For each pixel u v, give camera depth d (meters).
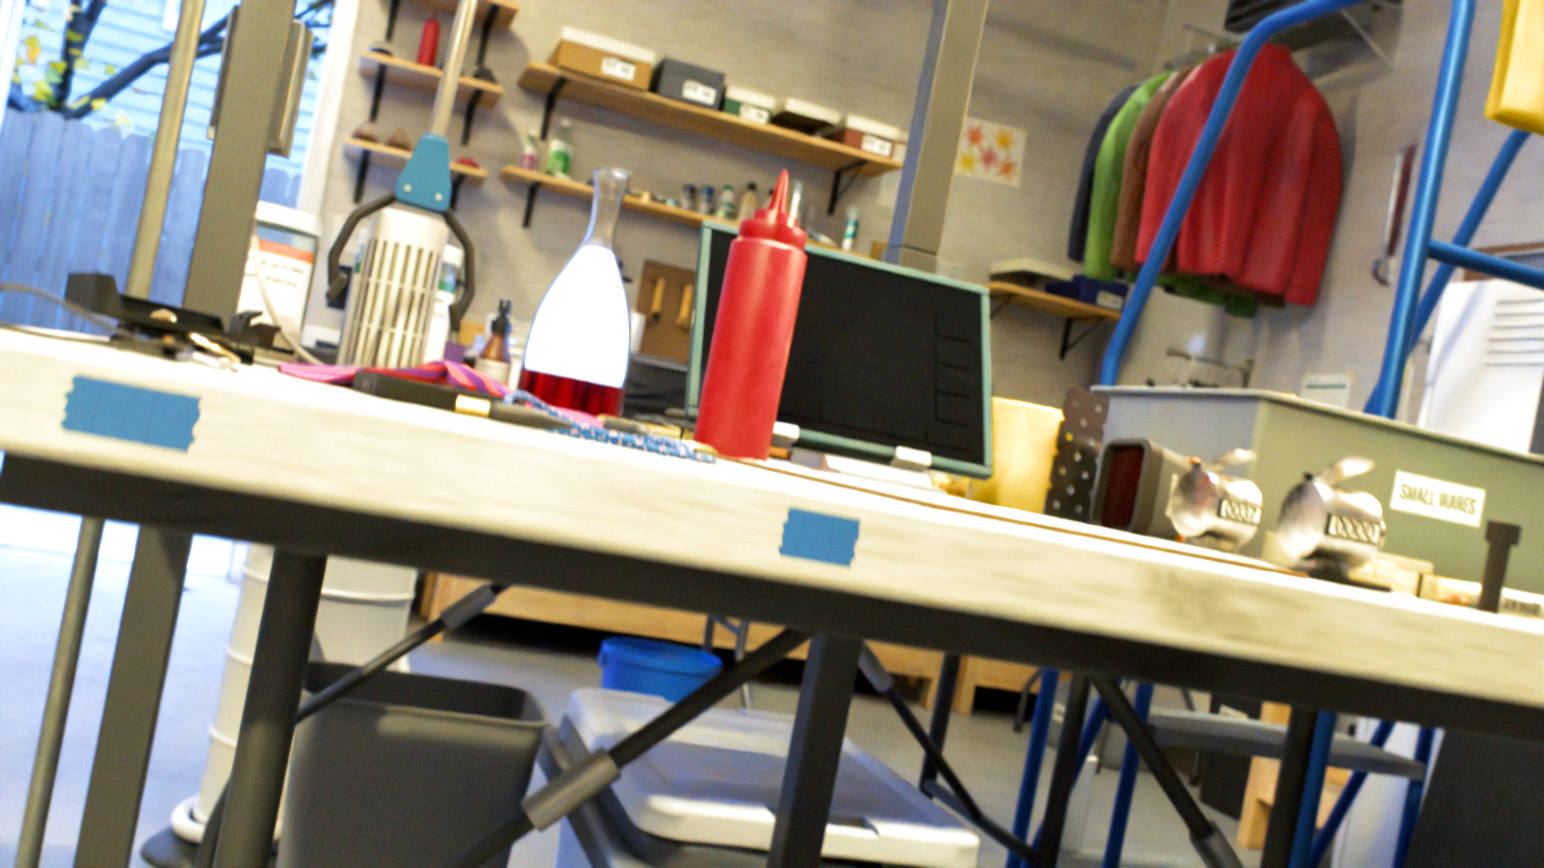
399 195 1.292
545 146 4.883
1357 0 1.738
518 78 4.841
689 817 1.417
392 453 0.580
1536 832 1.366
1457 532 1.160
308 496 0.572
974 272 5.408
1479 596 0.812
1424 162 1.562
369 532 0.626
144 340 0.596
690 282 5.044
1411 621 0.743
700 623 4.566
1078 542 0.681
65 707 1.122
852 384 1.136
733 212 5.103
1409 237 1.563
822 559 0.640
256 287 1.508
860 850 1.473
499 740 1.706
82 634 1.124
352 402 0.576
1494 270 1.590
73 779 2.374
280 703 0.685
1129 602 0.690
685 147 5.034
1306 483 0.816
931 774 1.997
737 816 1.434
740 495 0.626
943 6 1.357
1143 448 1.015
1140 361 5.293
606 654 3.250
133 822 1.171
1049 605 0.677
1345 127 4.419
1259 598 0.713
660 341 5.024
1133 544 0.707
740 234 1.008
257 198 1.184
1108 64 5.527
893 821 1.527
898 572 0.652
